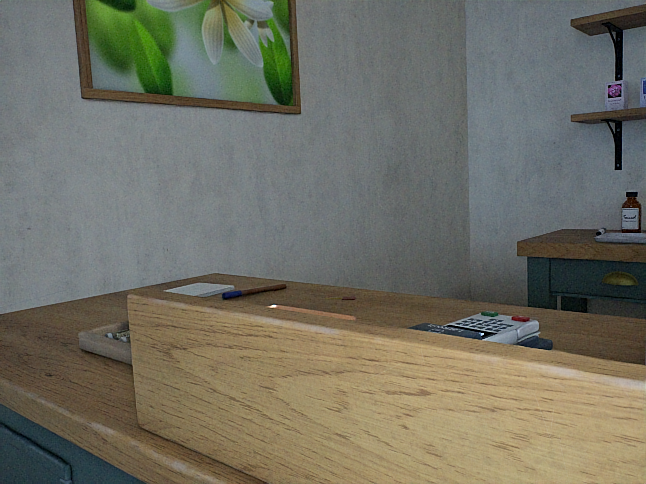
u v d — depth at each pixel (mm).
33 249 1163
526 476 292
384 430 347
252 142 1590
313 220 1790
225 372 441
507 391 293
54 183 1189
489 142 2463
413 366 328
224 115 1513
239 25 1532
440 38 2317
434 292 2358
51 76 1176
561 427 277
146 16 1325
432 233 2328
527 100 2338
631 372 265
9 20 1112
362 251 1984
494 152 2453
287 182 1698
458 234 2492
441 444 322
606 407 262
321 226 1819
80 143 1227
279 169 1671
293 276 1732
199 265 1472
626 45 2085
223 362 441
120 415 569
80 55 1204
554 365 280
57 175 1193
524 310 915
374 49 1991
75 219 1225
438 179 2347
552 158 2301
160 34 1354
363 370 353
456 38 2414
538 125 2321
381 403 346
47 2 1164
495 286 2521
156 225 1373
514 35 2341
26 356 789
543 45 2272
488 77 2432
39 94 1159
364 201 1981
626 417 257
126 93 1282
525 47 2318
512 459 295
